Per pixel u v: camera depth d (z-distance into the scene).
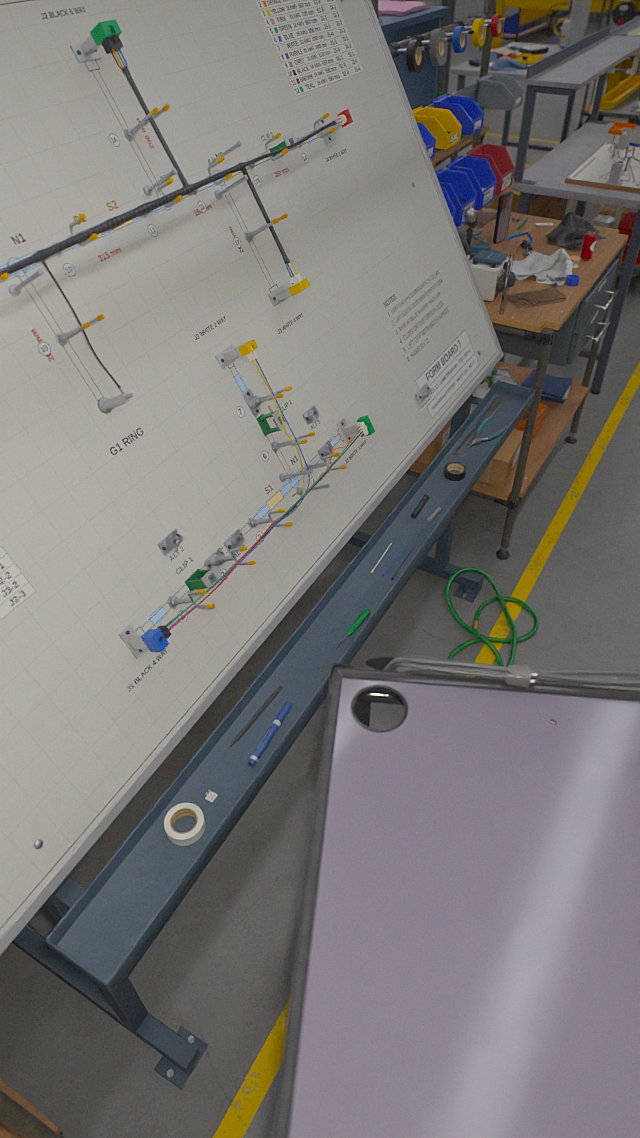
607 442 3.137
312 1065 0.605
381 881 0.716
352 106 1.601
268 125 1.395
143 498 1.121
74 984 1.545
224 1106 1.449
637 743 0.827
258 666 2.262
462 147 3.551
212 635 1.201
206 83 1.283
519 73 4.723
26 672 0.964
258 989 1.602
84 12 1.108
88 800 1.016
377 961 0.663
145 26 1.192
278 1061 1.503
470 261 2.133
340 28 1.590
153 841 1.099
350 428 1.476
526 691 0.879
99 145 1.110
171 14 1.235
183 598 1.126
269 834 1.862
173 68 1.230
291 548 1.354
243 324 1.306
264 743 1.208
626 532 2.706
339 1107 0.585
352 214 1.572
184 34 1.254
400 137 1.736
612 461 3.035
